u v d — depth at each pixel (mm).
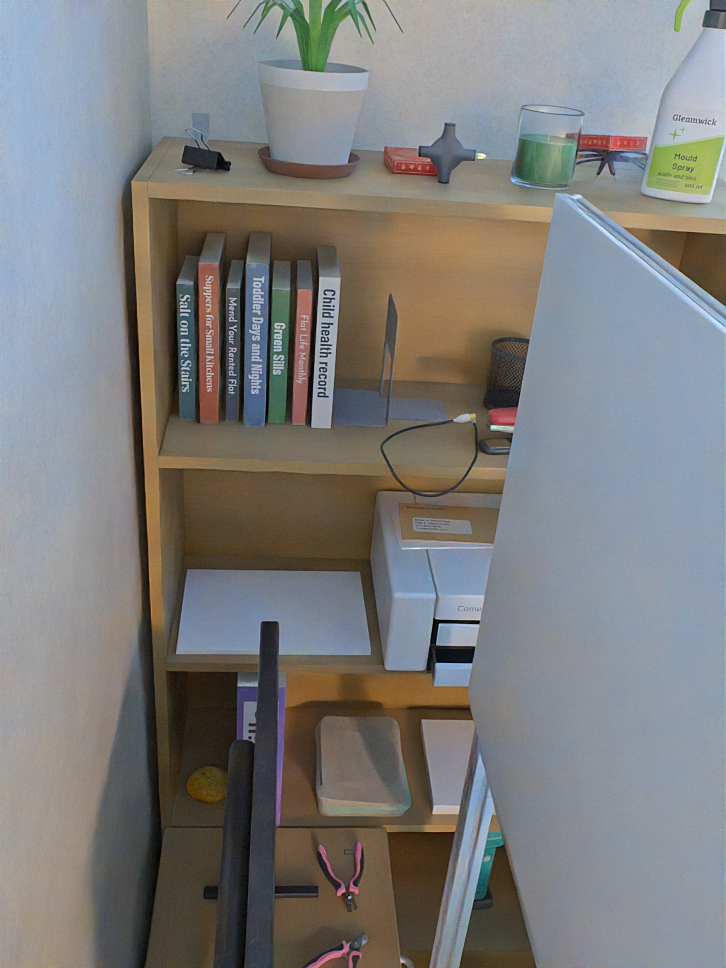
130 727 1290
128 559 1221
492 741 1121
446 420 1358
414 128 1316
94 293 938
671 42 1281
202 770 1612
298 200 1042
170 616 1411
